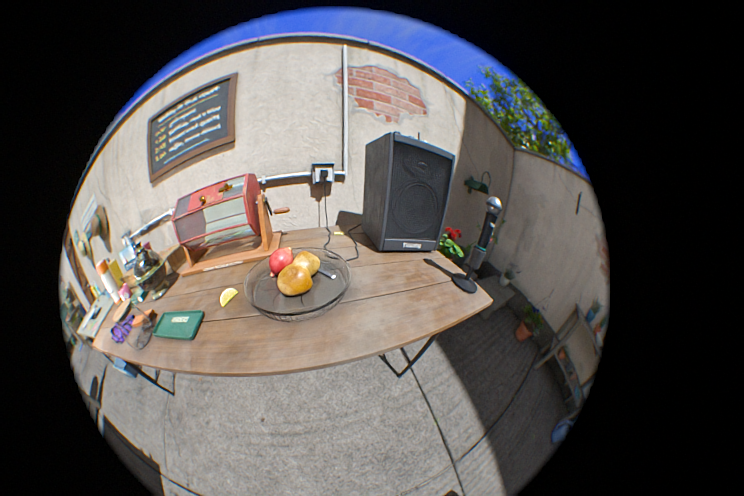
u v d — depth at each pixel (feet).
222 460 1.122
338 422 2.144
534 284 2.600
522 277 3.195
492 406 1.627
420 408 2.184
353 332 0.978
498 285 3.928
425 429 1.811
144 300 1.089
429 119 1.601
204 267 1.545
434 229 1.657
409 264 1.638
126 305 0.490
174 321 0.919
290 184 2.216
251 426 1.903
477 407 1.788
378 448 1.685
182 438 1.088
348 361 0.855
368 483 1.125
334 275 1.414
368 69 0.863
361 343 0.912
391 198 1.451
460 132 1.705
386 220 1.545
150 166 0.850
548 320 1.820
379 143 1.186
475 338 3.246
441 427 1.745
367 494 0.928
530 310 2.346
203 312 1.021
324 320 1.056
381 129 1.804
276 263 1.309
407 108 1.475
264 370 0.754
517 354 2.359
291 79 0.921
